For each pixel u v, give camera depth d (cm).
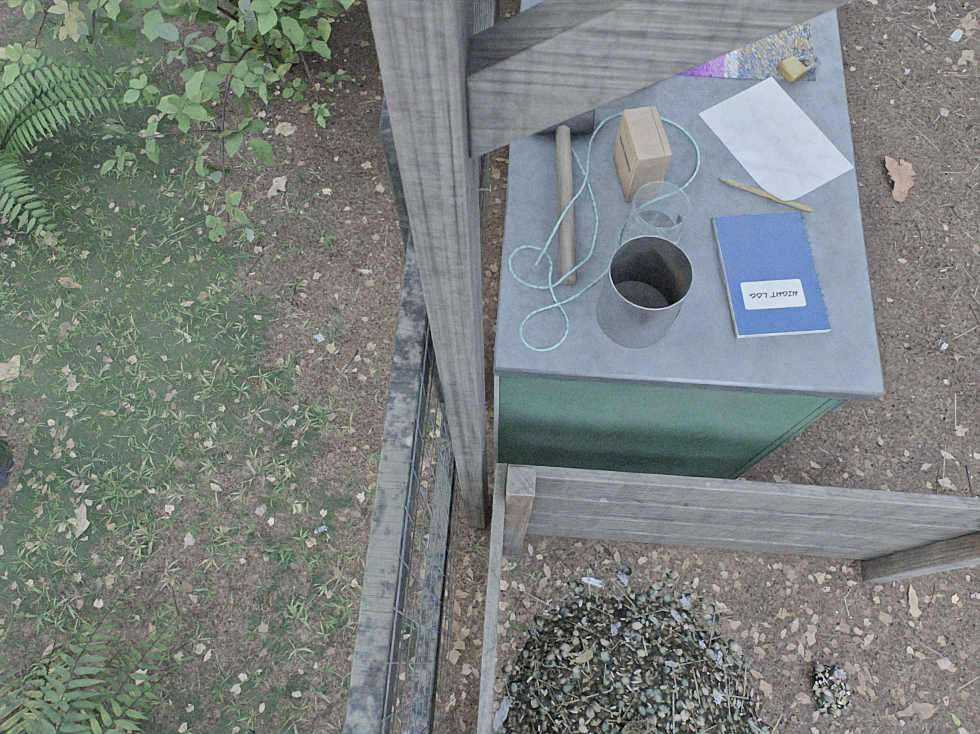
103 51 238.1
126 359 198.8
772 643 173.5
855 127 227.9
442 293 65.5
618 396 119.6
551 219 115.8
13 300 205.6
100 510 184.4
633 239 99.9
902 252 212.1
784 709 168.5
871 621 175.4
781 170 119.2
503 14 240.8
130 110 229.7
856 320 109.5
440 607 142.9
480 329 85.7
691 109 123.8
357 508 184.8
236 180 220.7
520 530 146.5
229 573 179.0
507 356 107.3
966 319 204.4
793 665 171.8
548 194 117.6
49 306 203.4
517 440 147.5
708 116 123.1
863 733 166.8
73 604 176.5
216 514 183.1
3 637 173.4
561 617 173.9
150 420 192.9
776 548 171.6
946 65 237.0
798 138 121.4
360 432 192.1
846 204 116.9
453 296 65.9
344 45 240.0
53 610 175.6
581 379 108.0
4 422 192.7
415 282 91.8
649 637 169.4
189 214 216.0
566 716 159.7
